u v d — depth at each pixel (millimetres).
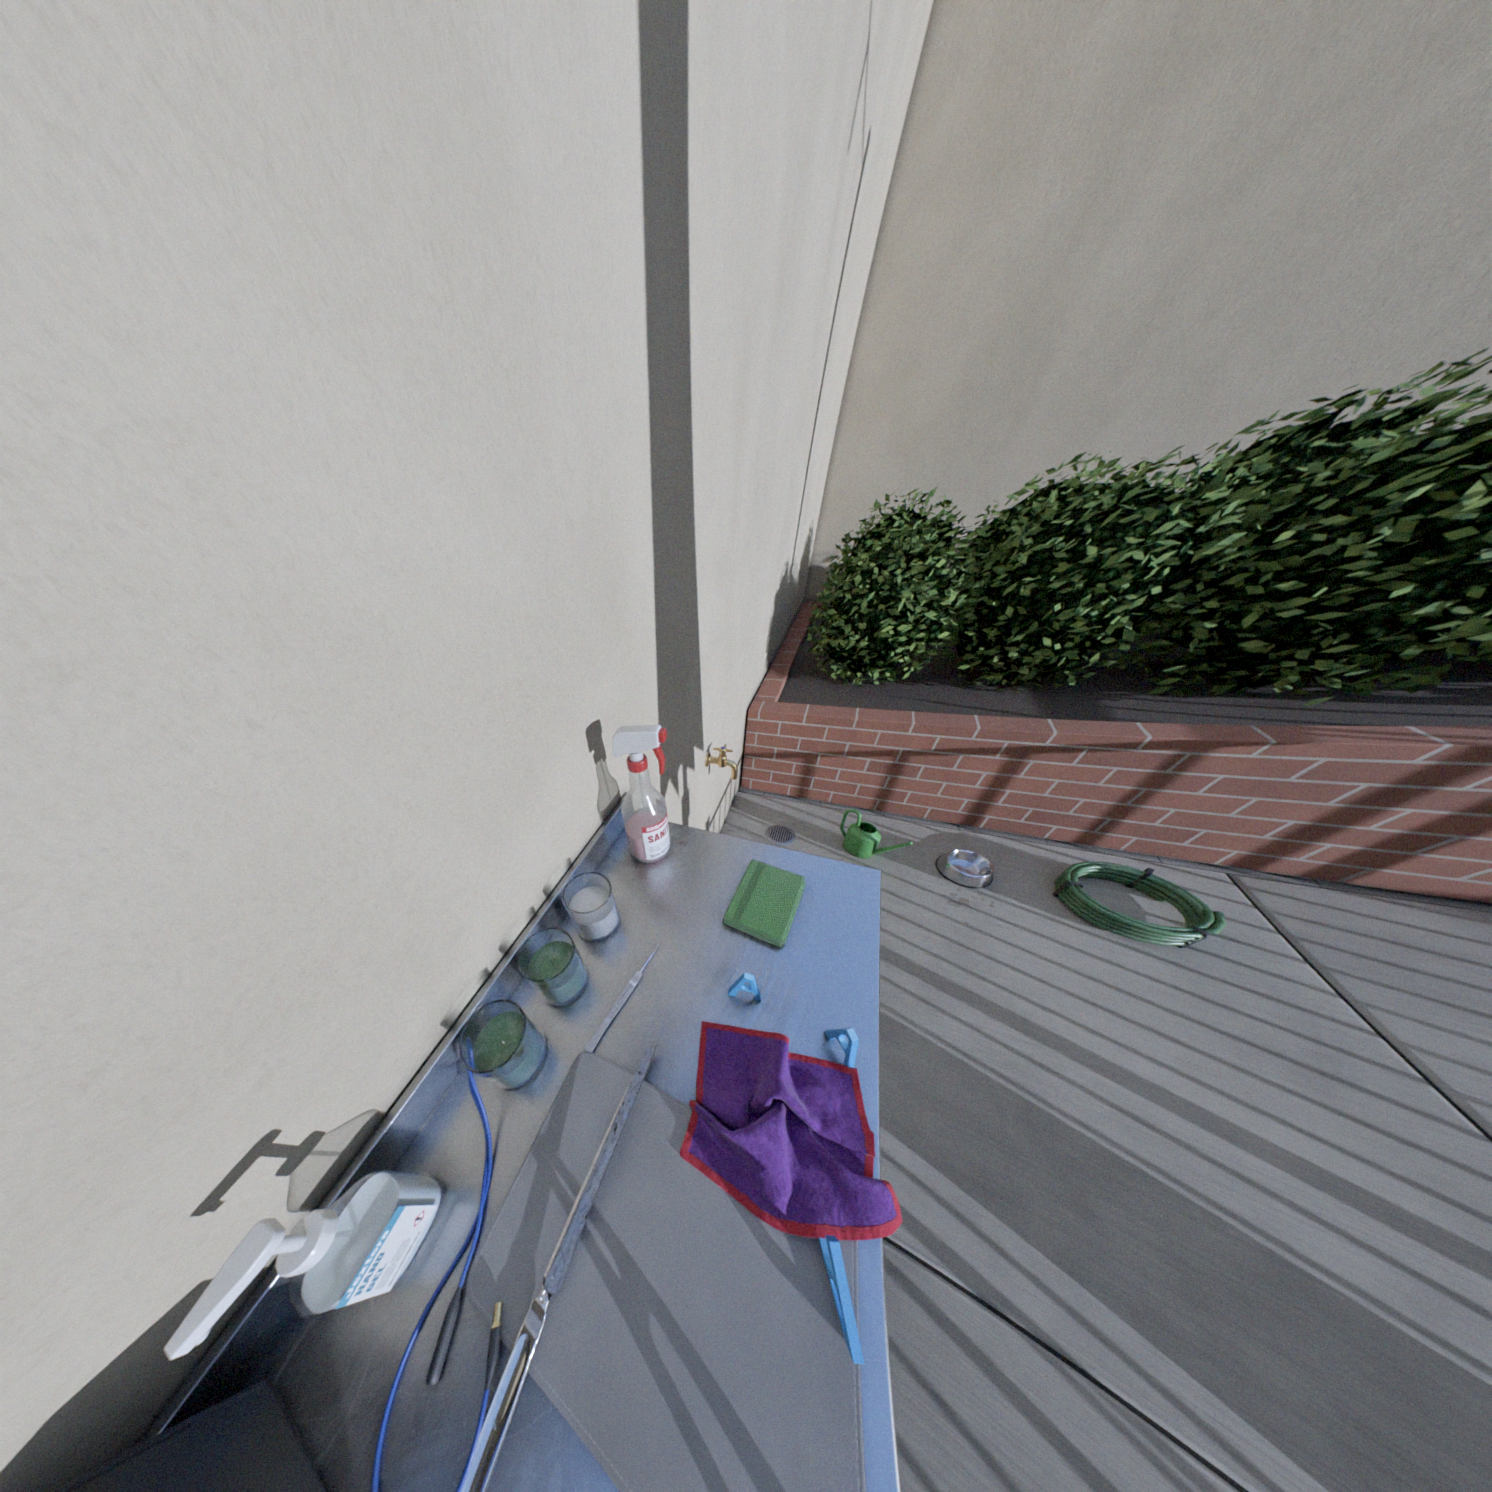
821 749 1803
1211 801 1359
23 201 178
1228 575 1355
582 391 445
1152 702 1517
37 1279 241
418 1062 442
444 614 348
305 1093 336
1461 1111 1016
